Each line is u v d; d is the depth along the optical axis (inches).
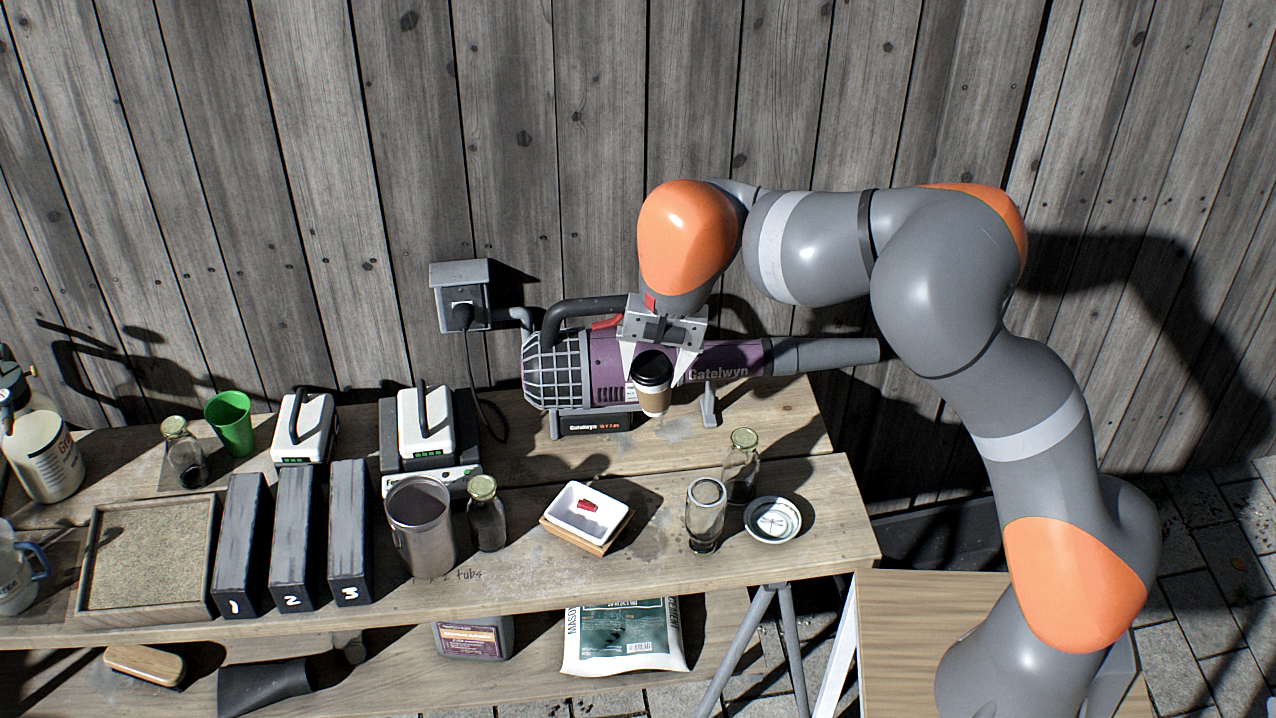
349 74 59.88
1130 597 45.51
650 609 78.62
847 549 68.03
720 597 82.40
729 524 69.39
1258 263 82.86
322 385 76.35
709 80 64.00
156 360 72.11
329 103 60.94
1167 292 83.49
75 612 60.71
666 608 78.94
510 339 76.14
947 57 65.11
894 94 66.56
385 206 66.59
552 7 59.14
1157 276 81.96
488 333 75.43
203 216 64.76
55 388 72.27
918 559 96.88
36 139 58.57
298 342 73.19
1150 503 48.22
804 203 47.95
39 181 60.58
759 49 63.01
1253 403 96.62
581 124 64.79
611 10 59.76
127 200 62.85
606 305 67.61
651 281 55.97
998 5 62.15
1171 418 95.78
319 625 63.84
